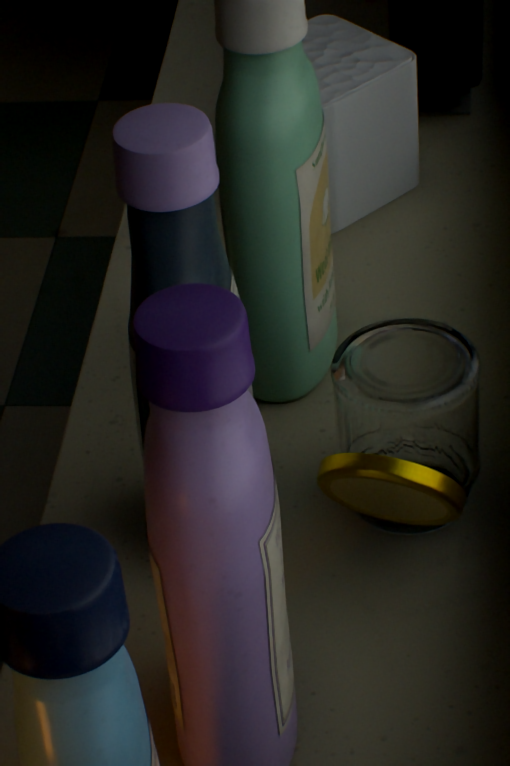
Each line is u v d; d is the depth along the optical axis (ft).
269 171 3.252
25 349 6.836
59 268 7.209
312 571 3.213
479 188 4.065
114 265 3.949
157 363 2.455
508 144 4.189
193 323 2.467
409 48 4.134
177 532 2.533
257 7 3.147
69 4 8.848
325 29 4.039
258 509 2.560
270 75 3.224
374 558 3.226
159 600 2.681
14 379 6.706
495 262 3.854
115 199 7.546
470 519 3.281
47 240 7.361
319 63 3.927
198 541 2.528
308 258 3.405
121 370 3.676
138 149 2.808
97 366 3.692
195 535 2.524
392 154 3.987
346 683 3.014
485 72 4.435
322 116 3.392
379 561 3.219
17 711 2.231
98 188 7.617
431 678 3.009
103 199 7.553
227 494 2.510
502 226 3.950
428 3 4.064
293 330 3.462
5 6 8.882
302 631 3.109
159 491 2.537
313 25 4.053
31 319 6.983
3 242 7.373
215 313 2.480
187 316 2.480
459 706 2.960
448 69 4.156
